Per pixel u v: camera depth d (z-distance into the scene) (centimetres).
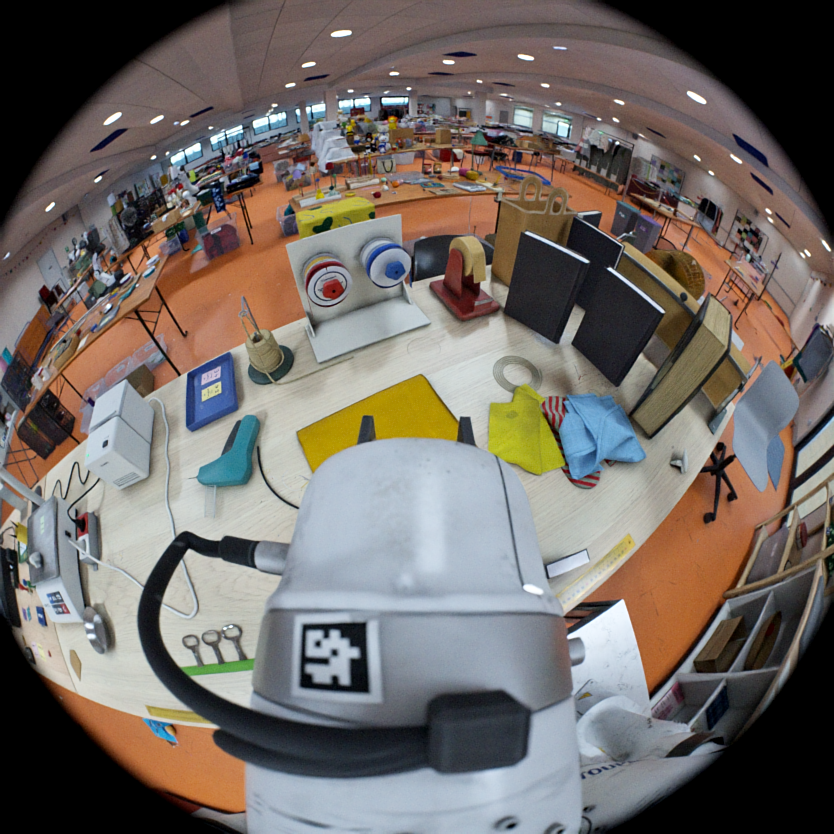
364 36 137.3
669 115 137.3
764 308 329.1
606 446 47.2
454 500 7.3
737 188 287.6
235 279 248.1
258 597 37.8
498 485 8.1
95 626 24.9
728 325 31.8
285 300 220.1
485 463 8.6
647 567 111.5
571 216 61.3
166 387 60.5
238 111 433.0
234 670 30.0
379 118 758.4
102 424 39.3
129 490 45.4
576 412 54.5
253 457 50.8
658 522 42.2
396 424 53.7
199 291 245.0
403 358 62.5
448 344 64.6
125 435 41.6
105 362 202.3
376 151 273.2
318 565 6.2
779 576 43.8
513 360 62.0
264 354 56.0
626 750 11.1
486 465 8.5
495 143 377.3
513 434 51.9
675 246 366.2
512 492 8.3
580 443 49.3
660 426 47.4
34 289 190.5
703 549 109.3
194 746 47.8
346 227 51.5
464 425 11.6
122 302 120.4
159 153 549.3
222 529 43.4
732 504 120.0
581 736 21.0
